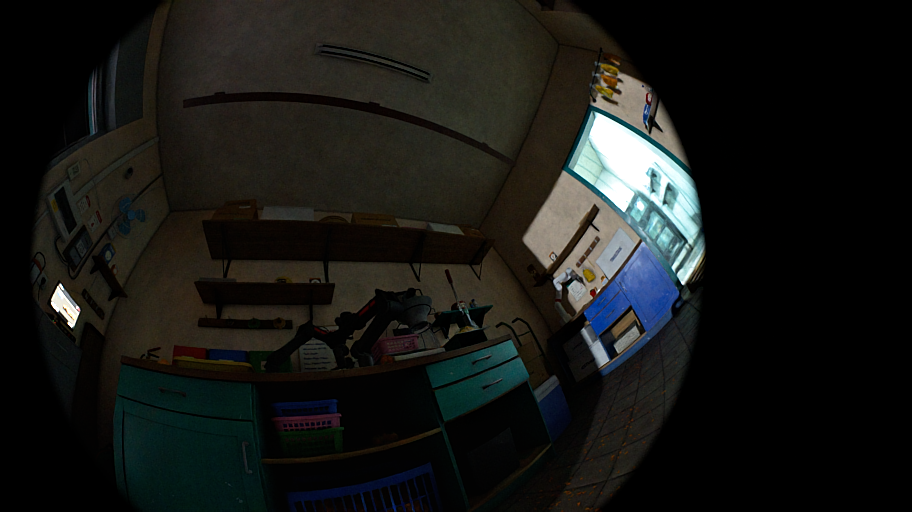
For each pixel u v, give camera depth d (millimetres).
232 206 1798
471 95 1882
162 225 1837
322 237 1898
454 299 2158
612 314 1039
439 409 687
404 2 973
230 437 447
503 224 3062
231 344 1278
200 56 942
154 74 772
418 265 2412
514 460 560
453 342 993
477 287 2402
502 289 2514
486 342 953
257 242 1759
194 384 516
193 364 579
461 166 2639
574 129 1530
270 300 1564
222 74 1206
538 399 903
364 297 1903
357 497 573
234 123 1648
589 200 1595
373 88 1748
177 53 772
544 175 2205
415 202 2952
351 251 2095
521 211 2696
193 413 445
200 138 1608
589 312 1294
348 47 1358
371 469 791
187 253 1693
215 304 1447
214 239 1604
